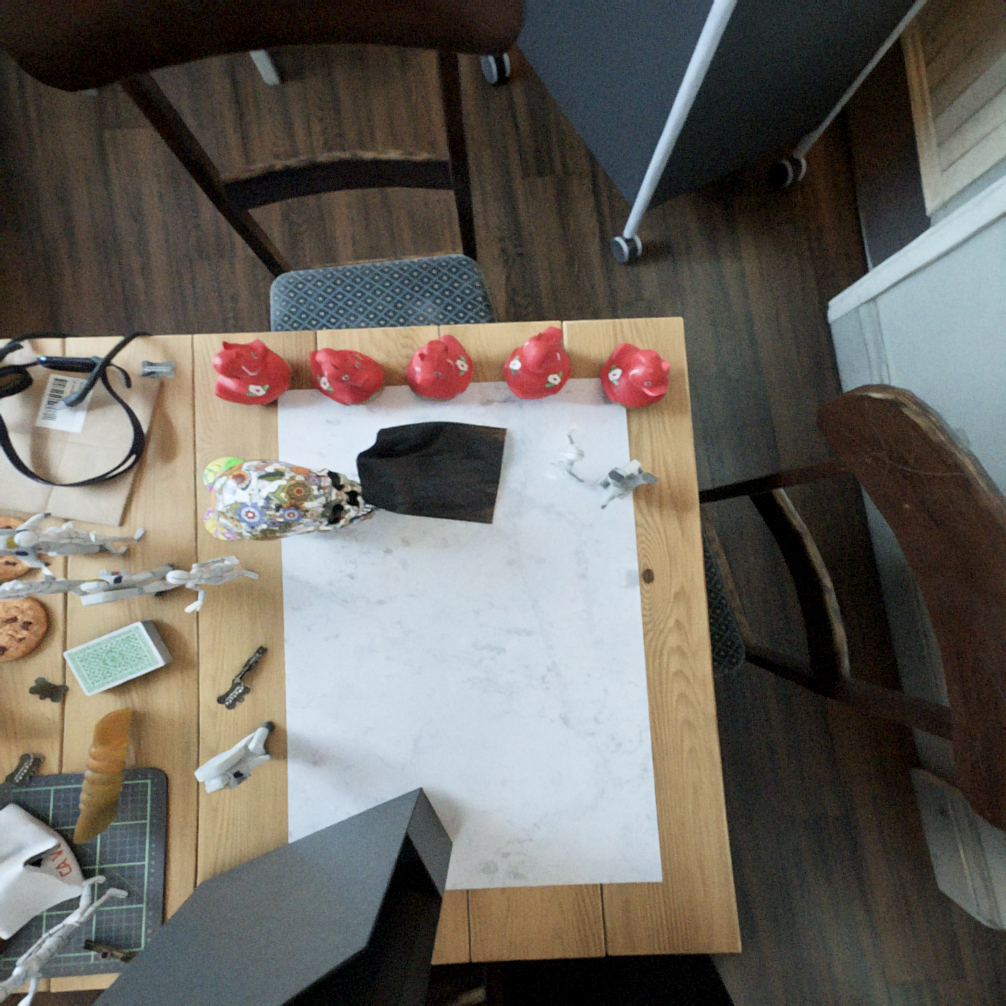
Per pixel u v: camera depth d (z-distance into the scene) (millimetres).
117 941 562
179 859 570
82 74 571
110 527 594
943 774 1248
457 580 589
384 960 438
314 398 603
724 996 839
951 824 1215
